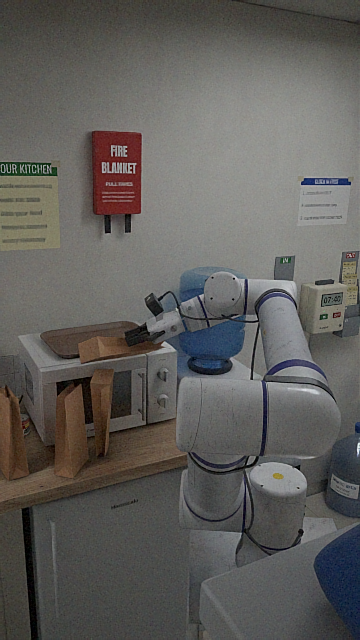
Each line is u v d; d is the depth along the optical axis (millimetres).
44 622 1624
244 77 2083
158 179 2038
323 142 2345
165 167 2038
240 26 2017
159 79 1931
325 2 1972
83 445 1588
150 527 1712
